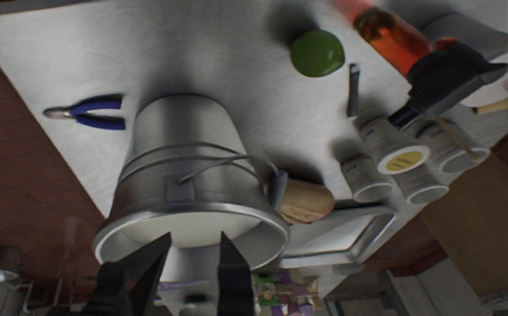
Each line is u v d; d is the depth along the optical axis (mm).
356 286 4725
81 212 2374
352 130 459
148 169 287
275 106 411
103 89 374
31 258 3096
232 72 363
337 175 558
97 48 329
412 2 306
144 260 194
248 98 398
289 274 1029
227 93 389
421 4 308
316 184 550
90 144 455
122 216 245
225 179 269
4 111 1506
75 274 3573
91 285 3963
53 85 365
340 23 320
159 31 317
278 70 364
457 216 1610
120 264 177
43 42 321
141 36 321
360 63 362
